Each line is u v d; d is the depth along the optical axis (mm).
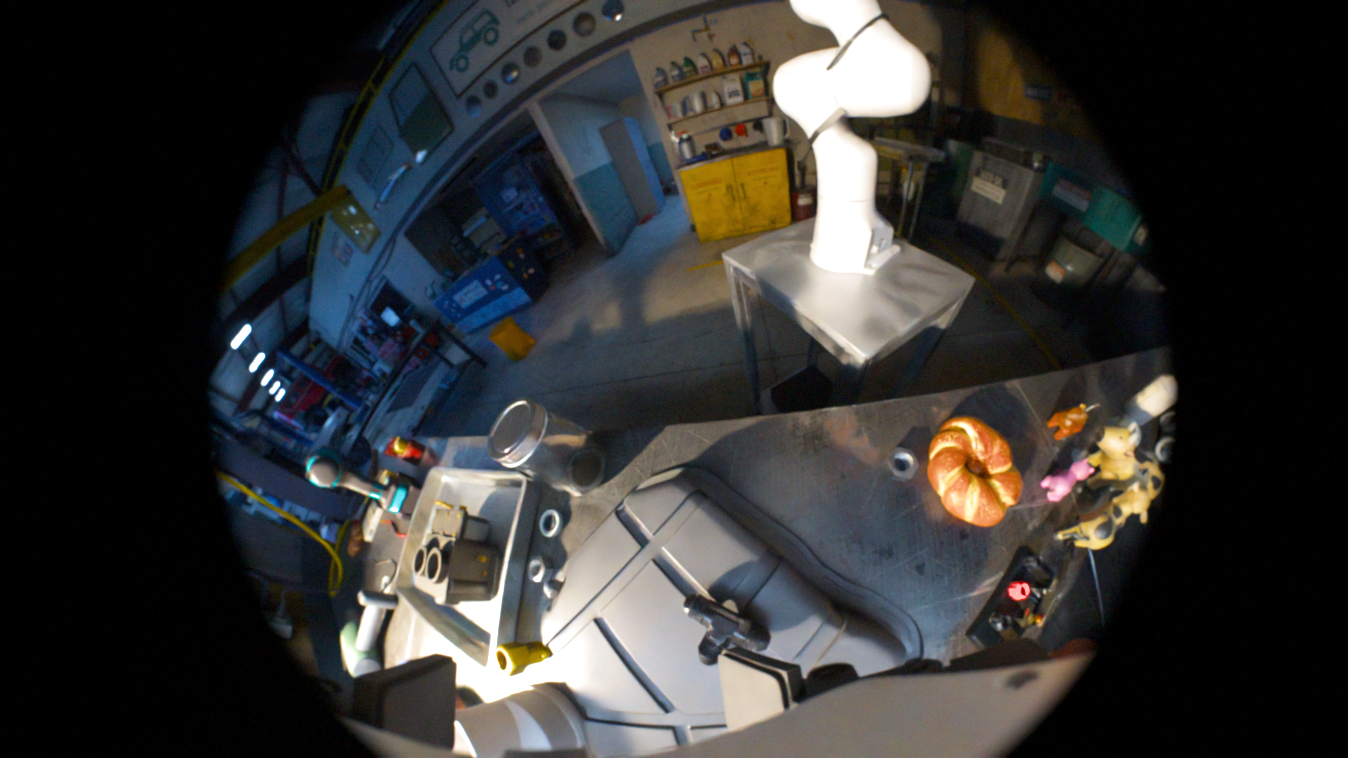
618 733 97
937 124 1403
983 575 118
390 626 213
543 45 1138
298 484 336
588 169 2678
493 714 95
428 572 189
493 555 258
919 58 111
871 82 165
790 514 219
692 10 996
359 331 4438
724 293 1974
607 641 146
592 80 1982
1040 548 99
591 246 4221
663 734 94
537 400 1913
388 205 2099
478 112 1538
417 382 3823
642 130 4084
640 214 4212
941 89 1081
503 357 2657
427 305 3945
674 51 1346
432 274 3344
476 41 885
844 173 298
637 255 3090
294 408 3326
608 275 2975
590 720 105
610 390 1702
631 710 109
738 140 2083
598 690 121
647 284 2468
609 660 136
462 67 1061
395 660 169
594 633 152
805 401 965
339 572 306
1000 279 1201
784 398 1003
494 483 346
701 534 184
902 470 203
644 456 305
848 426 249
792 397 994
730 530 181
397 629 209
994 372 913
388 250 2732
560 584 187
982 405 199
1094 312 585
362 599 182
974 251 1450
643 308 2202
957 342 1094
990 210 1136
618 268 3013
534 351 2434
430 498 357
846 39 133
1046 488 122
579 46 1220
